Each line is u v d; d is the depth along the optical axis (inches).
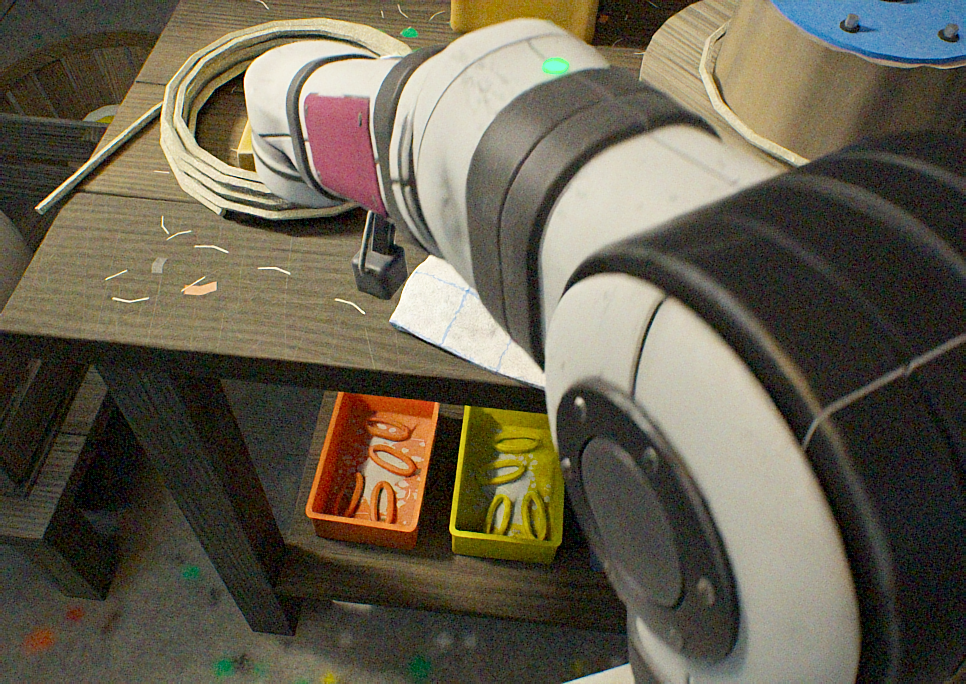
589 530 4.97
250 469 37.96
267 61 13.36
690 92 25.02
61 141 47.95
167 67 32.41
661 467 3.80
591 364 4.27
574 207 5.25
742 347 3.49
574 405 4.48
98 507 54.93
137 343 24.49
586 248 5.10
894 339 3.42
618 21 35.55
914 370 3.38
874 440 3.23
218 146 29.77
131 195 28.22
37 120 46.92
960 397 3.38
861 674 3.56
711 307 3.59
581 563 45.65
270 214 26.77
